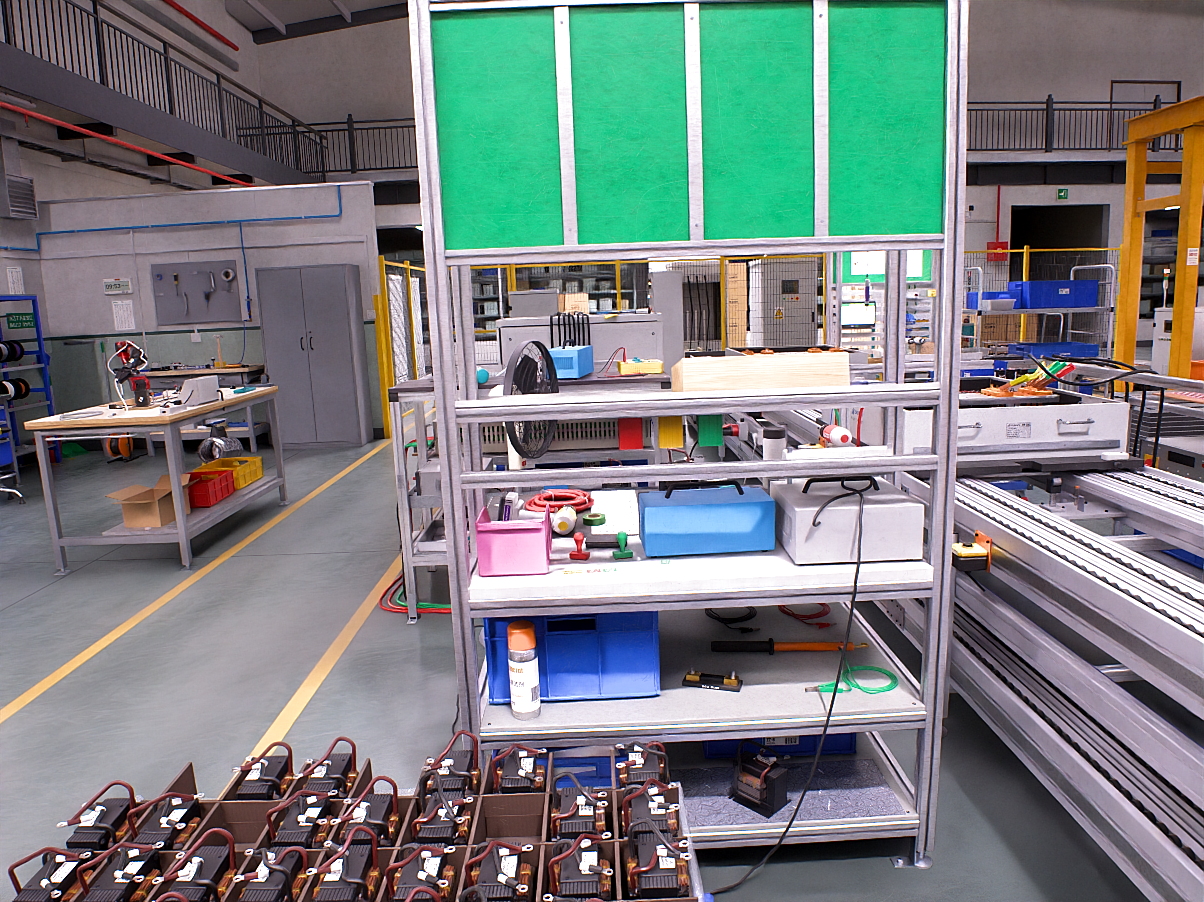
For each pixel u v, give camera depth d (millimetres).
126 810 1330
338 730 2573
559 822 1300
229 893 1142
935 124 1552
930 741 1780
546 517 1811
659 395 1633
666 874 1140
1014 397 3103
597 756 1934
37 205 7919
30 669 3070
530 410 1633
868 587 1709
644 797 1325
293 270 7633
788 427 4260
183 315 8129
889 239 1581
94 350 8201
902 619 2713
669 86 1533
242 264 8069
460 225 1575
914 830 1822
